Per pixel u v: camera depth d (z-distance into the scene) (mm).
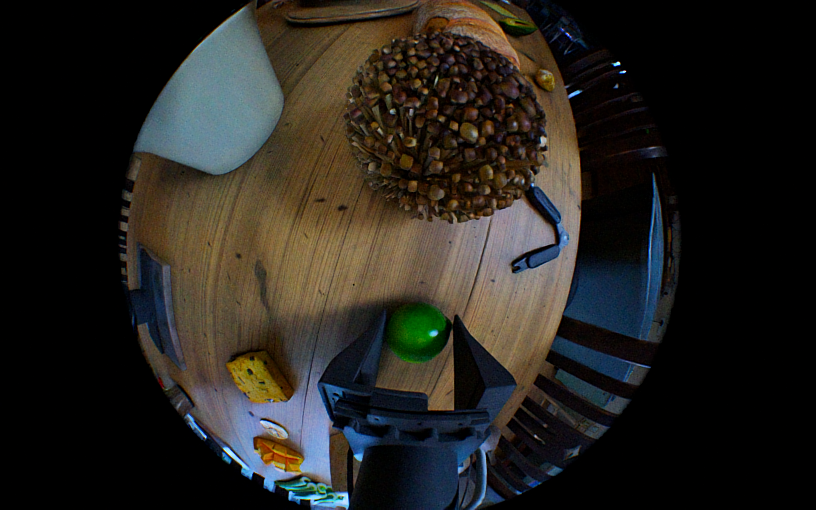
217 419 124
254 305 160
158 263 119
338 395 76
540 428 147
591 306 278
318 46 178
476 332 188
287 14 153
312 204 172
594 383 116
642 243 130
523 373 195
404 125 89
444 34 64
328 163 176
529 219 202
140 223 118
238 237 160
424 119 70
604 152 195
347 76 181
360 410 67
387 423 61
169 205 141
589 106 221
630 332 151
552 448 93
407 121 84
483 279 191
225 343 150
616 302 203
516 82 61
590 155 230
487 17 114
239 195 162
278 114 161
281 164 169
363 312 174
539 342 200
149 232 127
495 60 63
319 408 161
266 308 161
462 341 119
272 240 166
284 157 170
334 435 158
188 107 52
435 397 179
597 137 215
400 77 64
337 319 171
